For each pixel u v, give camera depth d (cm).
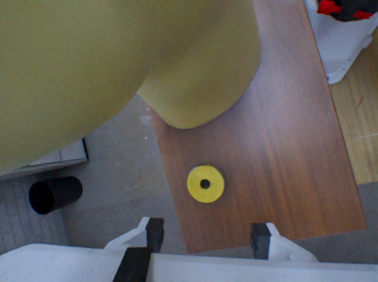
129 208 162.5
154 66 8.1
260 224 13.7
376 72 42.6
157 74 9.4
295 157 21.9
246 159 23.2
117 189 164.6
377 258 121.3
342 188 20.9
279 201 22.5
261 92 22.5
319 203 21.5
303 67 21.4
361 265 8.9
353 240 124.3
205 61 10.1
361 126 43.7
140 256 9.2
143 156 157.8
